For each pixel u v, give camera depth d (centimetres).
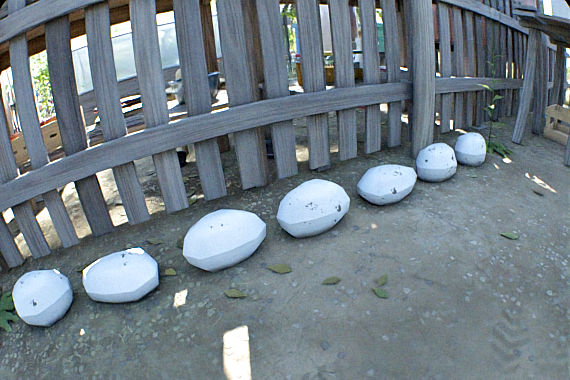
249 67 89.1
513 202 81.5
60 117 62.5
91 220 77.3
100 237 87.5
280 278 66.9
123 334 53.3
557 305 43.0
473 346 42.8
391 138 118.6
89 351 48.1
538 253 58.8
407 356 44.8
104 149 70.0
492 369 37.2
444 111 128.8
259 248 77.2
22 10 41.5
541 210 74.7
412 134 116.2
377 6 152.2
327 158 107.7
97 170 71.0
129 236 86.9
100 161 70.6
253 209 94.7
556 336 36.7
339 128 105.4
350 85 100.2
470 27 117.6
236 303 61.1
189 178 121.7
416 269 63.8
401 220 81.4
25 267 73.3
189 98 78.6
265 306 59.8
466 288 55.7
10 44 45.3
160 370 46.0
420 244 71.3
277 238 80.3
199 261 66.5
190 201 102.7
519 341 39.9
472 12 123.8
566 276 48.7
